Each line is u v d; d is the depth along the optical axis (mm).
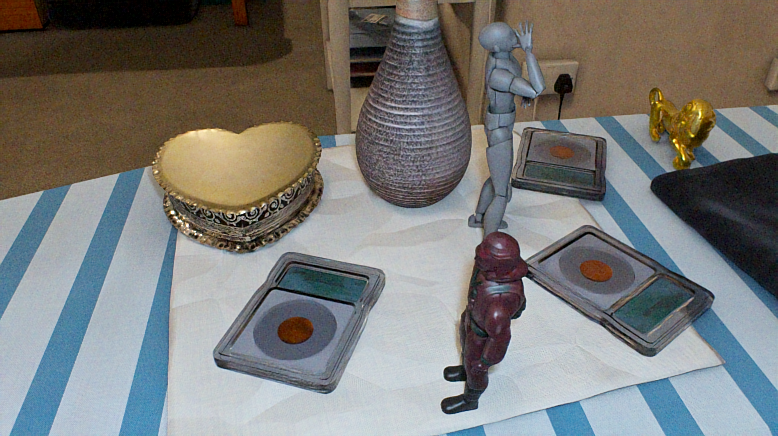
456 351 323
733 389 305
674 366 314
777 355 323
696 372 314
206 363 316
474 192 448
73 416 292
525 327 337
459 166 405
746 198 425
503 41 321
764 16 1669
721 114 556
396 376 310
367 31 2185
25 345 329
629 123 541
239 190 386
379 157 394
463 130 398
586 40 1634
